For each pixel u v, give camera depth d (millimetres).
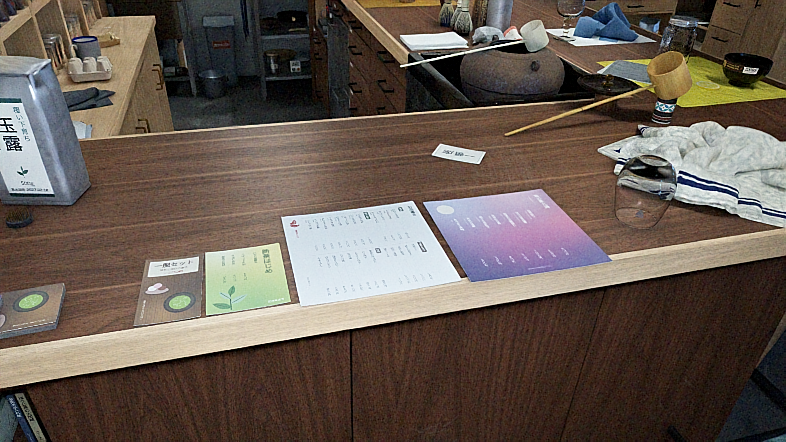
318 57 3572
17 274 716
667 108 1185
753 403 1762
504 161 1029
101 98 1872
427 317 975
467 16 1764
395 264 753
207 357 891
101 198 881
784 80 4117
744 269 1145
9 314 642
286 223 829
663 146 959
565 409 1245
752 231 847
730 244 825
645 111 1265
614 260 776
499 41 1488
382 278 726
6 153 804
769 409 1743
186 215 845
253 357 917
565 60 1571
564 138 1125
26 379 622
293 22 3975
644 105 1298
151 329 637
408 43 1659
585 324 1103
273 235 805
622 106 1289
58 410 868
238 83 4130
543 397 1198
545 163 1027
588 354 1158
